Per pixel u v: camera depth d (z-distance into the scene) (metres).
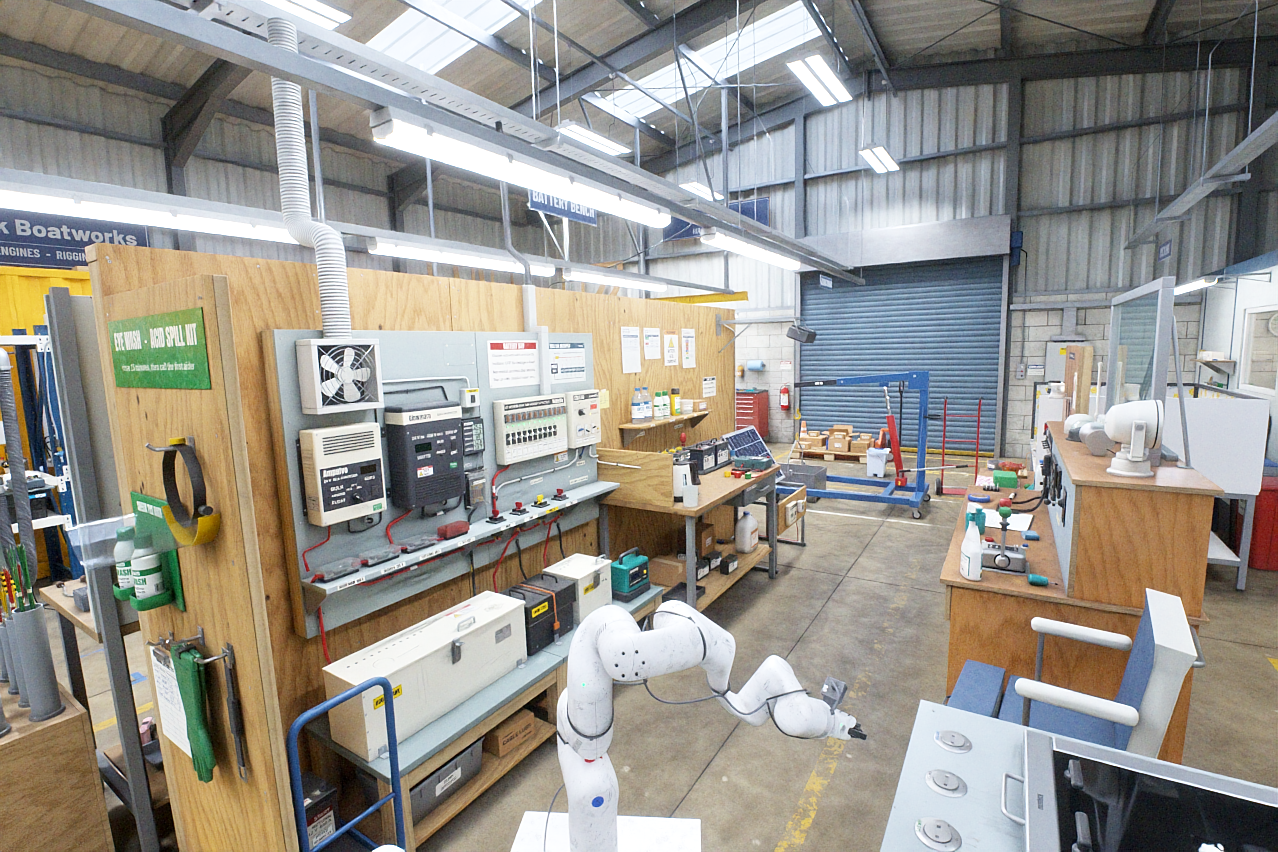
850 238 9.345
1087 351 3.256
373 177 10.172
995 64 8.330
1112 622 1.830
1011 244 8.223
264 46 1.277
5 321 4.523
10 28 5.799
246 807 1.497
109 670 1.853
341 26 6.671
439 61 7.696
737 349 10.936
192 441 1.370
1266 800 1.106
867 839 2.062
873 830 2.100
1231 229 7.304
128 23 1.095
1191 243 7.526
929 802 1.210
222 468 1.305
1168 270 7.675
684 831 1.314
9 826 1.730
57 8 5.683
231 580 1.356
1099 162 7.940
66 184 2.131
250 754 1.434
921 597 4.048
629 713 2.845
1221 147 7.251
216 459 1.317
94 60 6.477
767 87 9.756
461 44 7.432
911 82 8.934
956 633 2.084
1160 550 1.743
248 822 1.505
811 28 8.250
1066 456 2.194
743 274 10.896
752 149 10.493
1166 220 5.651
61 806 1.836
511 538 2.802
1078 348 3.336
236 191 8.348
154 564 1.510
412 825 1.947
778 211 10.387
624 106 9.692
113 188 2.250
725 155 9.236
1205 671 3.004
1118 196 7.879
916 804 1.206
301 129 2.043
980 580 2.051
